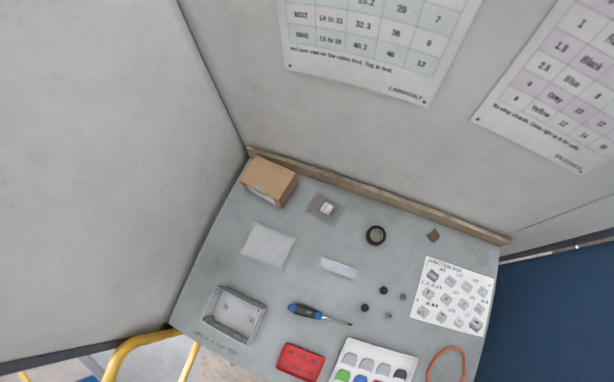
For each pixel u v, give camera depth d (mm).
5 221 179
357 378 541
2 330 180
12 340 193
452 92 322
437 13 222
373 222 736
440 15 223
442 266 669
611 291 338
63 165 246
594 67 166
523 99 260
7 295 188
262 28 345
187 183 580
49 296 253
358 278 668
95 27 214
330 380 536
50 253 250
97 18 211
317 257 697
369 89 396
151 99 372
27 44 149
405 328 601
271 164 737
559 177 339
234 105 604
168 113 430
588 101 200
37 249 228
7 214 180
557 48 177
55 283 263
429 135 434
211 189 705
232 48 409
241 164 843
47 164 221
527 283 649
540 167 348
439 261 676
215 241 721
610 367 274
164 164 474
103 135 301
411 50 288
